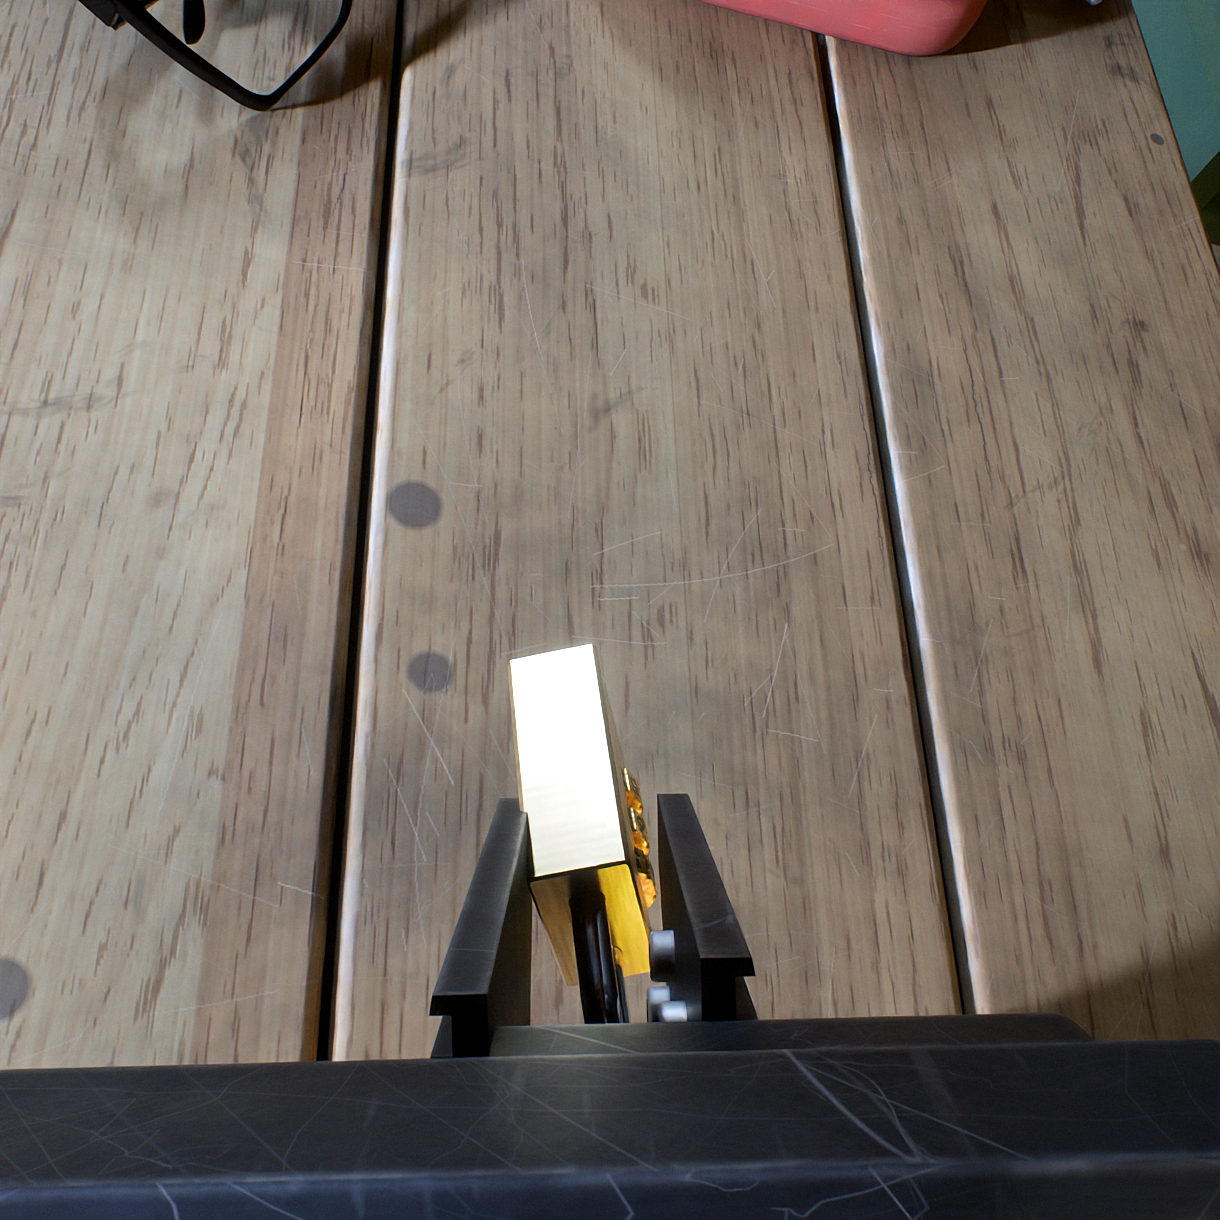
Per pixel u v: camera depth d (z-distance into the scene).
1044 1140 0.081
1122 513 0.362
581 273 0.347
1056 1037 0.106
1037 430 0.368
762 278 0.366
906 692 0.314
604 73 0.387
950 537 0.340
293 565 0.283
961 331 0.379
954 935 0.292
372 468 0.304
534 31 0.387
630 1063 0.094
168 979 0.238
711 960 0.112
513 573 0.298
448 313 0.328
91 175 0.317
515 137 0.364
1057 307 0.396
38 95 0.324
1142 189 0.436
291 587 0.281
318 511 0.291
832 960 0.276
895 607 0.325
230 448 0.292
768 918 0.276
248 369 0.304
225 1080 0.093
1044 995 0.286
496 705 0.281
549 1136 0.083
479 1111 0.087
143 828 0.249
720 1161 0.079
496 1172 0.079
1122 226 0.424
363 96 0.355
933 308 0.380
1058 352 0.386
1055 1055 0.094
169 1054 0.232
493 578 0.296
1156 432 0.382
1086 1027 0.285
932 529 0.340
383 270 0.341
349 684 0.296
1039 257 0.404
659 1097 0.089
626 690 0.292
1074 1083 0.089
